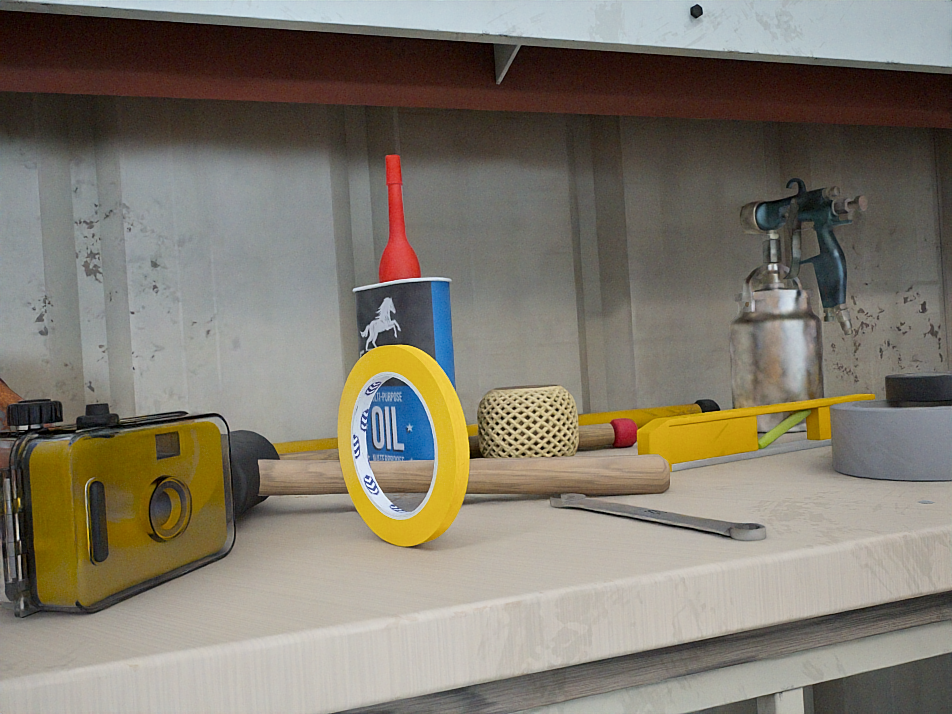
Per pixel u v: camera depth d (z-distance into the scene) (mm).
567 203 1044
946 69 820
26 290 845
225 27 718
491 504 555
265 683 306
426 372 421
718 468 650
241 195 915
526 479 550
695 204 1105
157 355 884
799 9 756
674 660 396
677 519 448
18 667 292
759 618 377
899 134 1224
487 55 796
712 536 424
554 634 344
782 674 427
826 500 497
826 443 738
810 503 491
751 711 1126
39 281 849
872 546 398
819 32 762
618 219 1076
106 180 888
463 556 414
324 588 371
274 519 550
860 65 792
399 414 647
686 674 399
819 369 868
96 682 288
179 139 900
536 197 1031
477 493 557
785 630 417
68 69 678
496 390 707
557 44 688
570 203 1049
